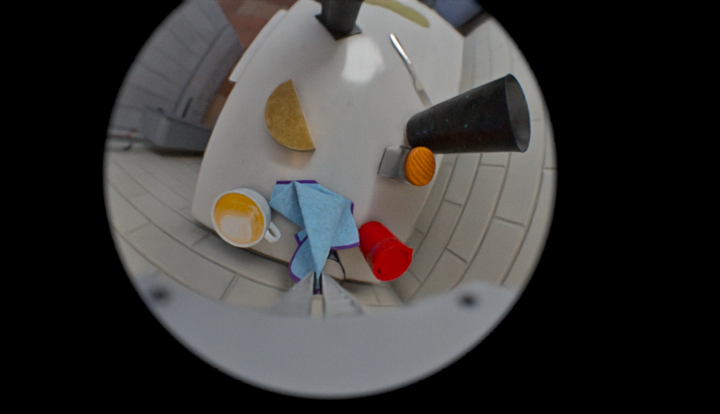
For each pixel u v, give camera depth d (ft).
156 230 0.565
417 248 1.150
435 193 1.233
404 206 0.963
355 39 0.805
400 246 0.599
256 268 0.821
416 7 0.830
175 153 1.772
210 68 2.357
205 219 0.786
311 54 0.782
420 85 0.891
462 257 0.721
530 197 0.427
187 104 2.286
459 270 0.692
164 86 1.583
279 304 0.186
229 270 0.687
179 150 1.986
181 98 2.085
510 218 0.515
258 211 0.650
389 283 1.219
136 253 0.357
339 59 0.809
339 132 0.855
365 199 0.916
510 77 0.282
